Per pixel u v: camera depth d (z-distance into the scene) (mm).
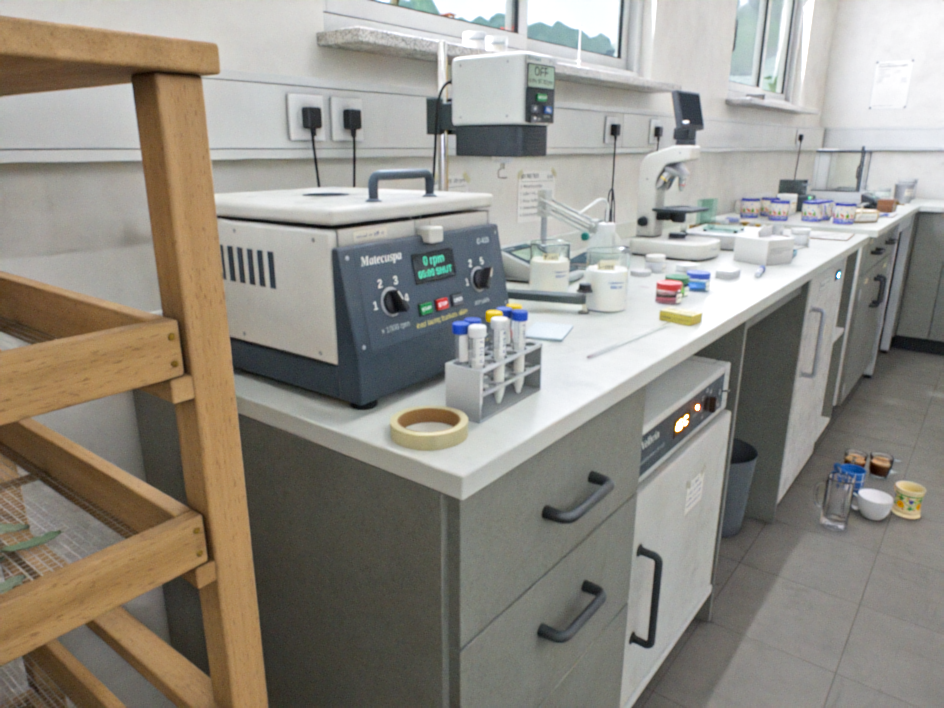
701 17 2855
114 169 1103
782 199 3432
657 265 1855
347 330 849
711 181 3306
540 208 1850
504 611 879
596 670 1178
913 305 4175
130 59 410
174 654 657
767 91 3999
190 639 1247
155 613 1311
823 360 2532
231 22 1216
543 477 893
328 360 884
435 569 782
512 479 829
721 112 3244
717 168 3340
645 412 1308
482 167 1865
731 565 2097
